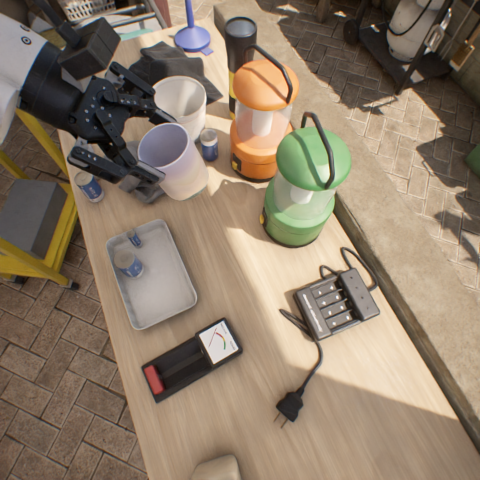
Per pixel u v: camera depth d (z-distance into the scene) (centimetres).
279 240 56.5
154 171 38.2
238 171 62.7
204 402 47.6
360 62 212.8
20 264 129.3
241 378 49.0
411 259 54.2
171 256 56.7
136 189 59.1
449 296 51.7
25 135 184.7
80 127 33.4
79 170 64.3
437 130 189.8
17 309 143.8
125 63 77.2
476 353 48.2
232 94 63.7
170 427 46.2
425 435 46.0
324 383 48.8
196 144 67.2
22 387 130.7
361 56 215.2
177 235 58.7
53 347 137.8
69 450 121.9
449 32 198.4
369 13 235.7
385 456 44.9
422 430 46.3
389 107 196.4
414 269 53.5
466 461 44.7
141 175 37.8
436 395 48.2
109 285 54.8
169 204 61.3
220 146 67.1
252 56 56.4
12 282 147.0
